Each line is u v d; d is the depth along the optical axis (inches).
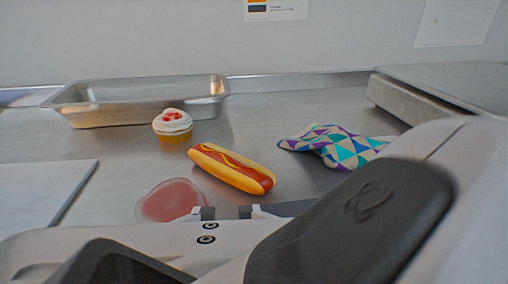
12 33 23.28
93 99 24.84
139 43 25.35
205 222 5.74
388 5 27.21
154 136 19.88
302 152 17.76
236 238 5.00
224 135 19.95
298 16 26.33
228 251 3.59
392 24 28.34
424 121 18.52
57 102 20.51
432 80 19.30
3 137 19.89
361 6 26.83
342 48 28.87
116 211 13.07
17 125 21.69
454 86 18.05
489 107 14.77
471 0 28.29
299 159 17.02
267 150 18.02
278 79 28.02
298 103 25.58
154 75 27.17
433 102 17.78
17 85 25.59
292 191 14.29
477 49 31.63
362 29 28.10
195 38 25.91
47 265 4.28
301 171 15.88
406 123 21.56
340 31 27.84
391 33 28.85
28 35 23.55
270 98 26.83
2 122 22.22
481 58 32.39
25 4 22.33
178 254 4.47
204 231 5.30
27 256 4.45
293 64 28.94
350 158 15.25
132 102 19.53
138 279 2.21
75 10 23.12
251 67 28.36
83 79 26.27
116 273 2.15
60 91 21.61
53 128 21.17
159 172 15.88
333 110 24.02
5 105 24.99
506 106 14.88
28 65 24.82
